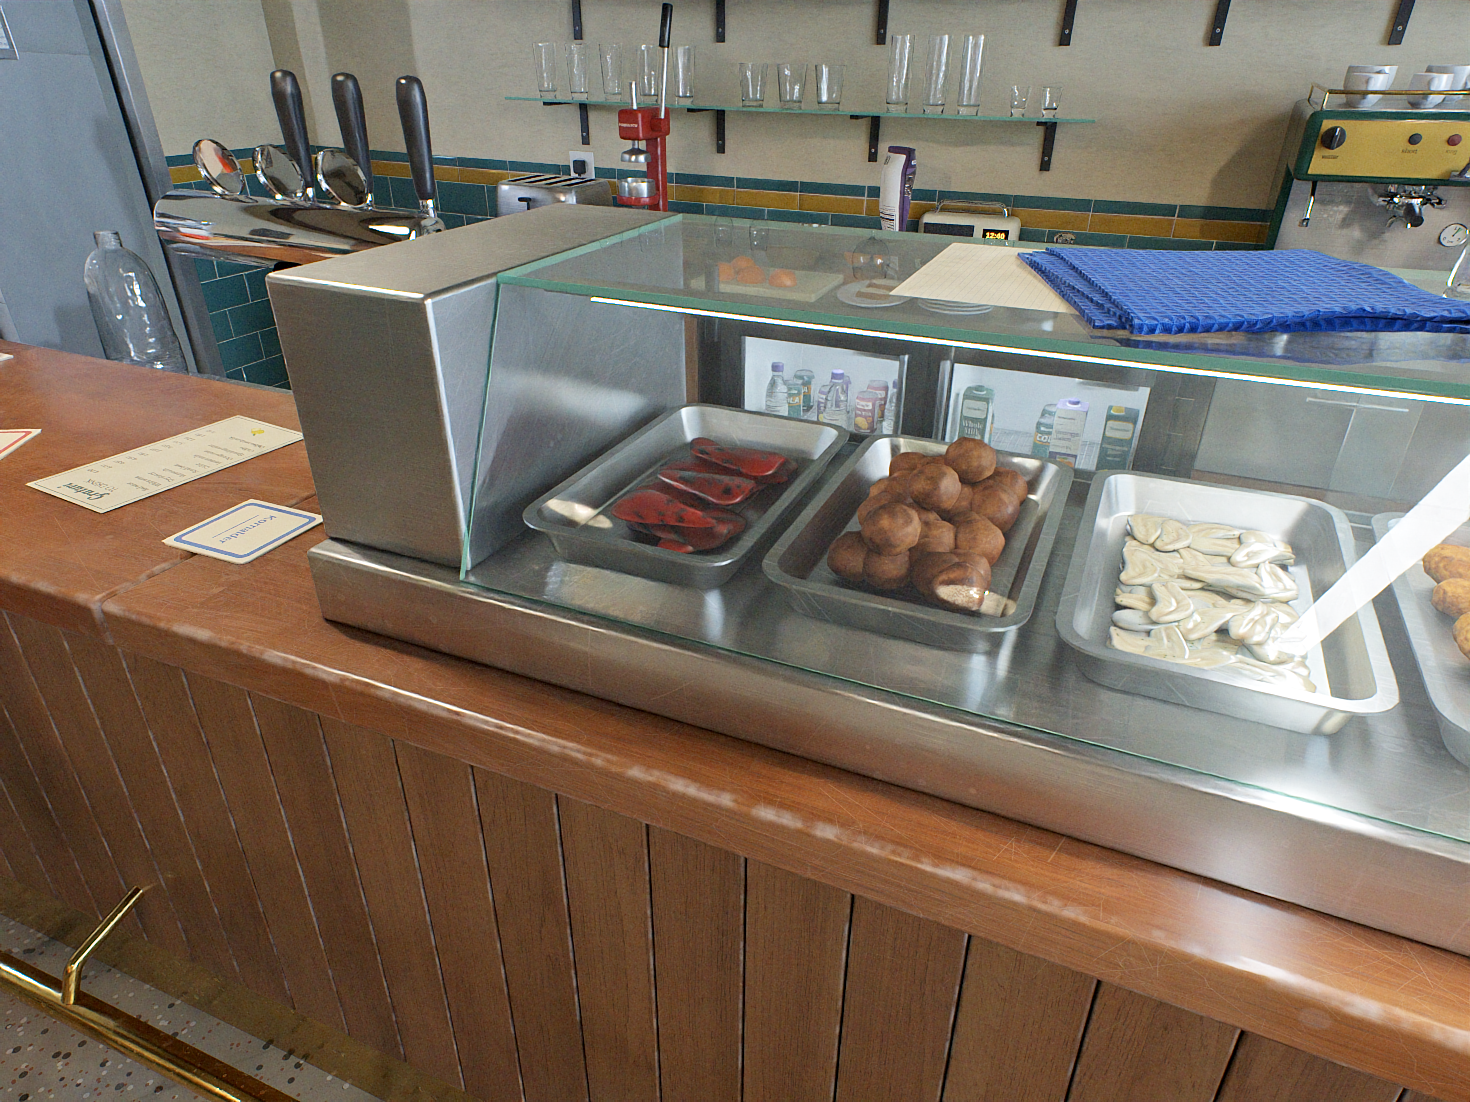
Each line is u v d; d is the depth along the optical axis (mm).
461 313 588
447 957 1183
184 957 1513
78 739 1319
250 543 806
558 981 1104
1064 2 2275
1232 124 2249
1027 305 550
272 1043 1557
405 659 663
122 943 1621
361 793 1094
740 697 571
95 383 1165
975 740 515
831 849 526
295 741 1101
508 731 599
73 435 1018
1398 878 453
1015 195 2502
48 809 1464
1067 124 2382
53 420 1055
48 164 3050
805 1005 938
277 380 3511
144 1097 1490
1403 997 439
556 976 1101
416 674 647
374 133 3216
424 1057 1331
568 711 613
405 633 673
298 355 620
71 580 754
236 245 1111
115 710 1240
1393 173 1803
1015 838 520
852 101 2560
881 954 861
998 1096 882
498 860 1043
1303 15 2115
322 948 1310
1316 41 2125
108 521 843
